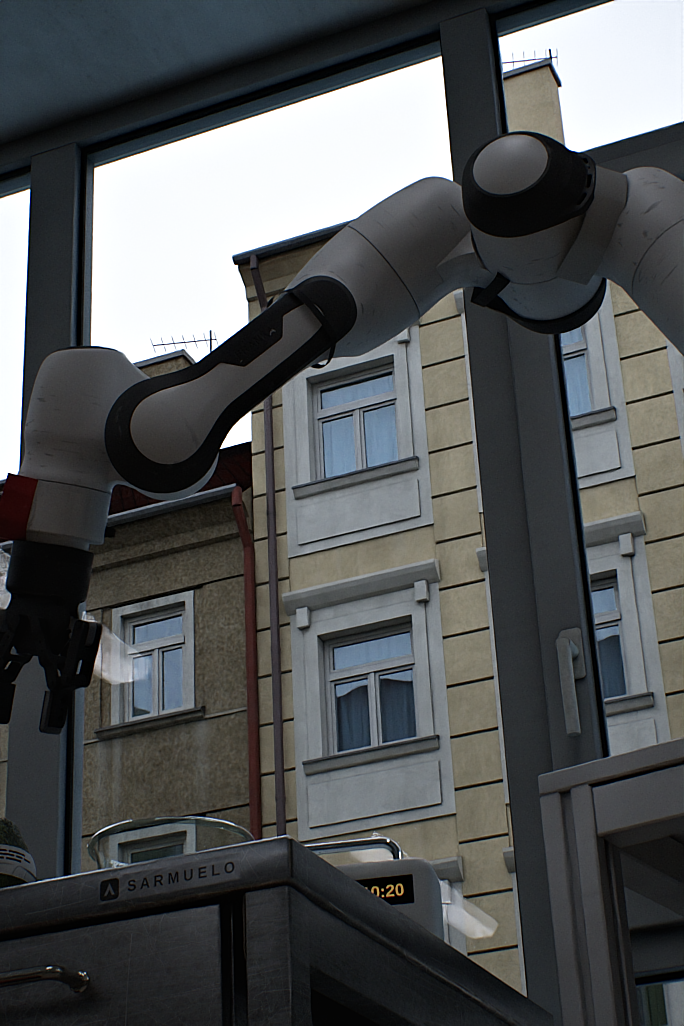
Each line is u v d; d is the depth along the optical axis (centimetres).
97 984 154.7
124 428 164.5
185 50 321.8
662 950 232.4
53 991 156.0
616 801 132.2
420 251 174.5
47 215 328.4
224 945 152.5
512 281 173.8
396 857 211.7
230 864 153.7
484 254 173.2
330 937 157.7
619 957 130.1
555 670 251.4
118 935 155.8
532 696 253.7
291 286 171.8
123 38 318.5
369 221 176.0
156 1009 151.6
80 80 327.1
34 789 279.0
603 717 248.9
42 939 158.5
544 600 256.4
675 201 166.3
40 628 171.8
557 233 169.0
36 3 310.4
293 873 151.6
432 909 205.3
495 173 166.8
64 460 172.1
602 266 171.2
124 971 154.2
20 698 287.0
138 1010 152.2
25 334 318.5
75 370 172.8
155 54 322.3
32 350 316.3
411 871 206.8
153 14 313.9
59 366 173.2
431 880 207.1
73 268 321.3
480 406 276.5
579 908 131.3
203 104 326.5
